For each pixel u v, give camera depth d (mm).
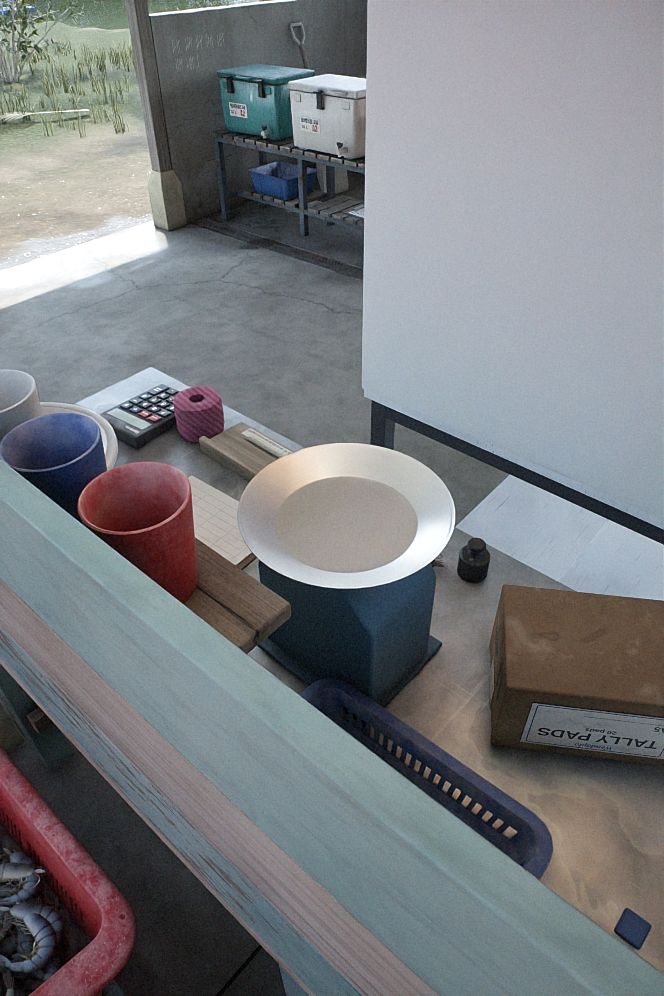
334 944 446
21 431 585
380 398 1250
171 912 1380
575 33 734
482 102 843
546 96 789
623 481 989
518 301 954
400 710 818
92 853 1471
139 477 547
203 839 565
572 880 667
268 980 1286
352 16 4865
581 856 685
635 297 842
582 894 657
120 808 1548
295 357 3137
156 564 508
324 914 422
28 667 745
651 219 783
